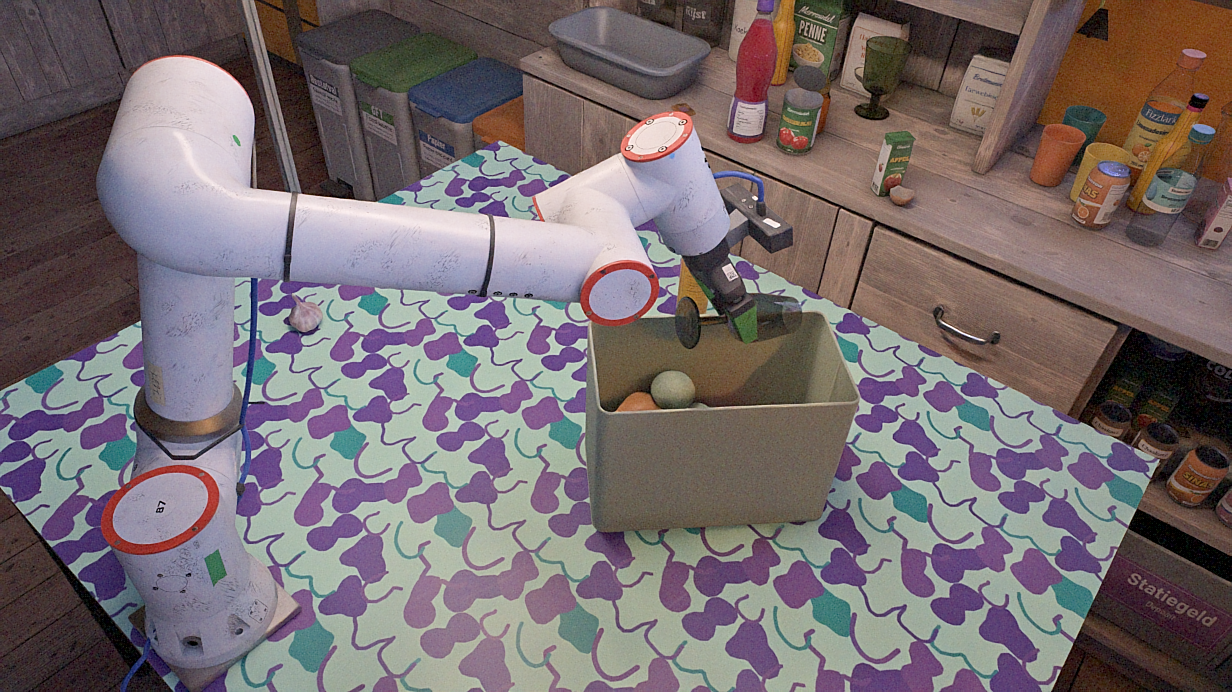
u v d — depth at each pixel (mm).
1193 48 1680
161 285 862
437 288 784
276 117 1451
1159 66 1732
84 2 3381
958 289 1594
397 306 1531
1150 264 1508
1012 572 1165
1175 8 1666
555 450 1296
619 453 1079
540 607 1102
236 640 1017
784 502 1181
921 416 1373
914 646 1080
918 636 1090
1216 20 1635
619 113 1934
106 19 3485
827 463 1131
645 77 1859
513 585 1124
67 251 2893
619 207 888
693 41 1954
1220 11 1624
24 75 3336
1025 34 1531
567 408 1361
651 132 901
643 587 1128
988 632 1098
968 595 1136
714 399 1292
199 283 869
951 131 1844
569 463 1278
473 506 1215
